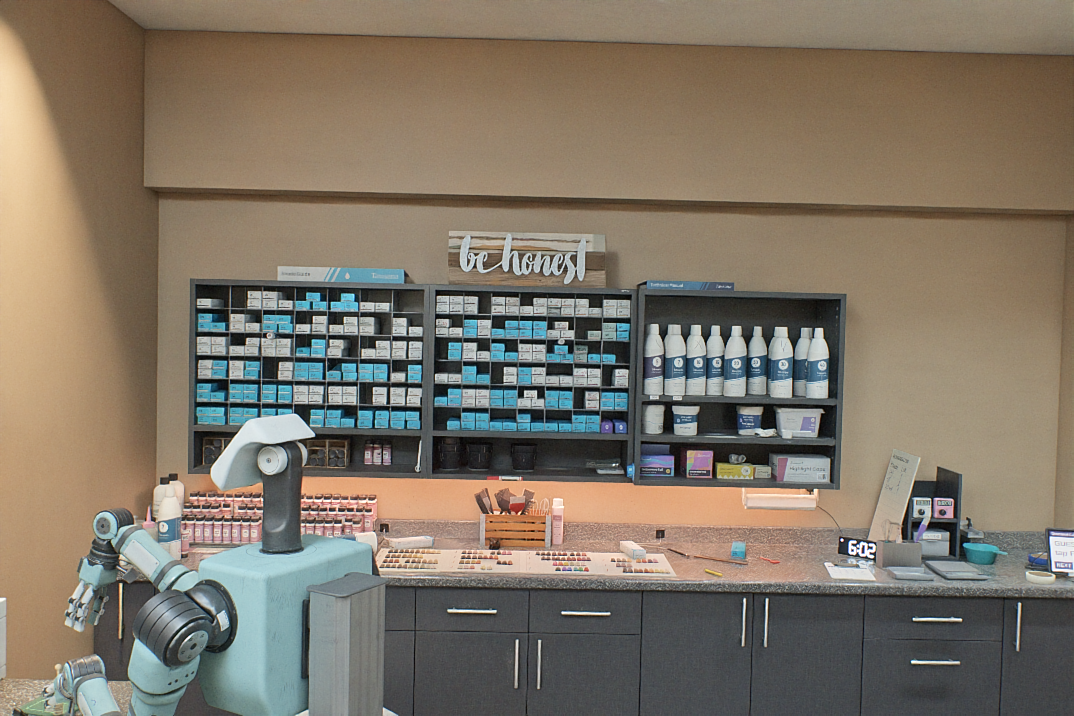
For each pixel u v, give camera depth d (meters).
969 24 3.525
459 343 3.848
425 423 3.816
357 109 3.847
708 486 3.788
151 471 4.001
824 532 4.086
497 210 4.039
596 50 3.854
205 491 4.062
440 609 3.494
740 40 3.791
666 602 3.506
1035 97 3.889
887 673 3.529
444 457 3.898
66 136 3.190
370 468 3.915
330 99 3.844
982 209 3.947
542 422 3.890
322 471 3.817
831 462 3.839
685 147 3.873
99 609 2.215
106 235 3.515
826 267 4.070
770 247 4.063
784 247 4.064
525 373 3.856
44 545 3.104
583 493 4.088
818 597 3.515
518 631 3.502
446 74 3.847
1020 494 4.119
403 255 4.040
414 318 4.040
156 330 4.020
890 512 3.922
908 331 4.086
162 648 1.580
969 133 3.890
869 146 3.885
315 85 3.841
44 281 3.065
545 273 3.808
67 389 3.238
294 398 3.877
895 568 3.649
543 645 3.505
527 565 3.618
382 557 3.694
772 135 3.877
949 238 4.074
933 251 4.075
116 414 3.638
